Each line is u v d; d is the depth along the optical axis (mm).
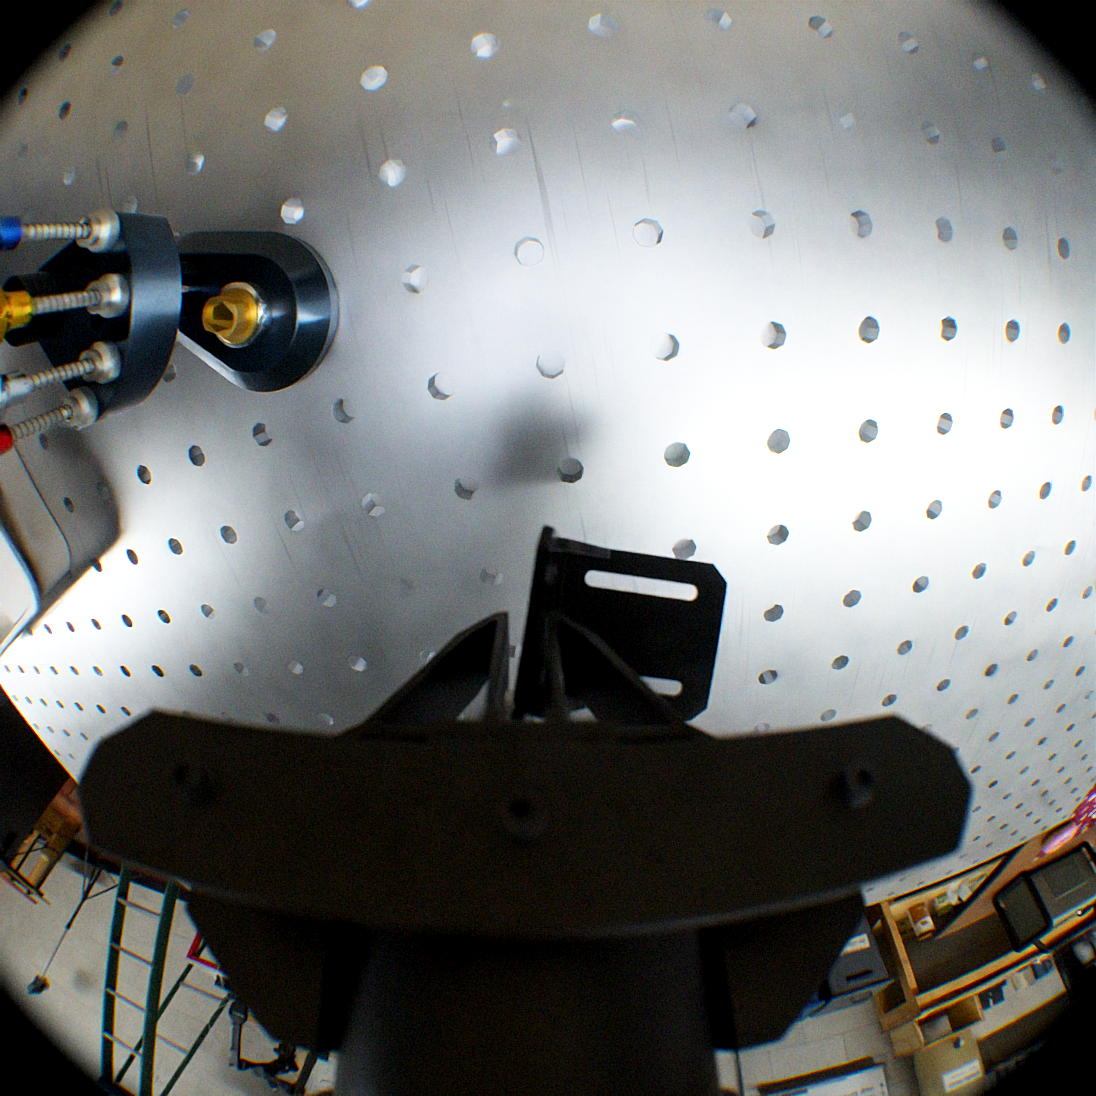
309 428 221
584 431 218
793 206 165
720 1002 50
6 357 197
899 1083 1053
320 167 164
